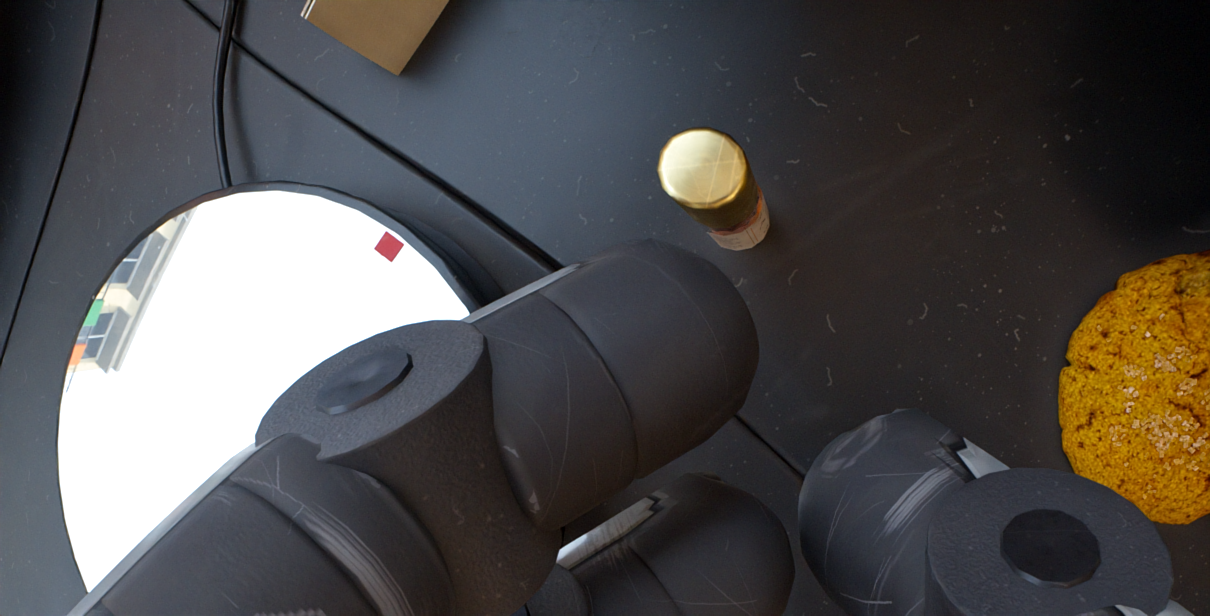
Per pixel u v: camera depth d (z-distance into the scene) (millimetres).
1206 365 181
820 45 199
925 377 226
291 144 257
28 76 279
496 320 65
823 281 226
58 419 280
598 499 71
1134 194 188
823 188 215
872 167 208
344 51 239
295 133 255
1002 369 217
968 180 200
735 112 214
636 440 68
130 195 283
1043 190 194
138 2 254
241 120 259
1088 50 181
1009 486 73
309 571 54
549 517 69
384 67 231
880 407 234
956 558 69
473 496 63
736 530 87
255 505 54
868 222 215
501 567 67
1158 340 184
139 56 261
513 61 226
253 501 54
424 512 61
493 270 255
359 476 57
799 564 258
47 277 310
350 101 245
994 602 64
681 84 215
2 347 333
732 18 203
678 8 206
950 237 208
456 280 216
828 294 227
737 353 68
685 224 232
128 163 279
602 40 216
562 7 215
